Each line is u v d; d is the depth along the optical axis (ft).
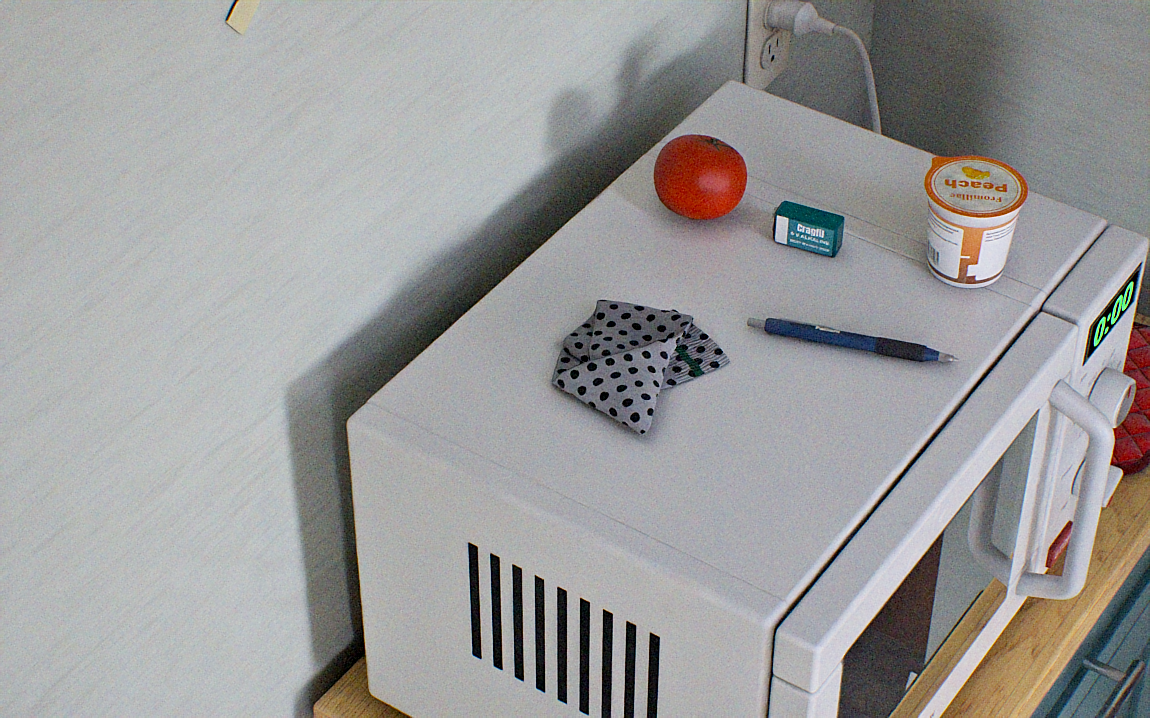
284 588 5.271
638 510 4.657
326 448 5.196
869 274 5.231
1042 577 5.475
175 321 4.531
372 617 5.214
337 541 5.396
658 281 5.208
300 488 5.166
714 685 4.628
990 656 5.579
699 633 4.563
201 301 4.579
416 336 5.350
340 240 4.924
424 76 4.963
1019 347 5.053
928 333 5.077
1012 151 6.929
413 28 4.857
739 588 4.496
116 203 4.239
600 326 5.022
